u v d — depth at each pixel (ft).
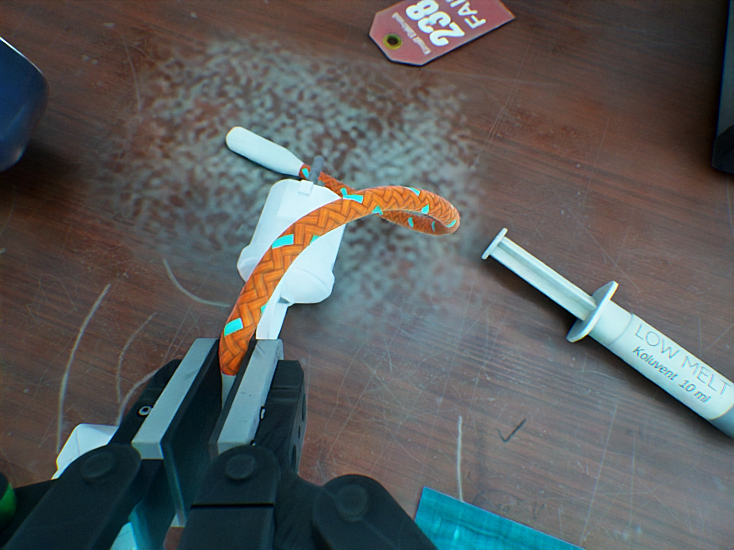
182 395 0.307
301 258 0.582
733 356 0.716
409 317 0.701
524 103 0.856
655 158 0.834
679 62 0.918
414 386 0.667
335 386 0.659
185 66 0.832
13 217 0.712
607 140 0.840
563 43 0.914
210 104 0.808
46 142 0.760
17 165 0.743
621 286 0.743
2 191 0.726
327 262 0.624
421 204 0.442
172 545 0.579
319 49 0.866
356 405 0.652
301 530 0.233
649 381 0.693
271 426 0.299
